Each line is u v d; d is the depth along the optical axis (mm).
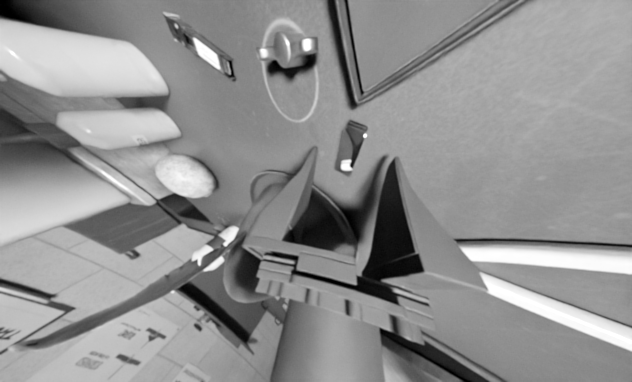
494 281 153
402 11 87
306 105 149
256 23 138
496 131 104
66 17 276
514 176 112
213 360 1836
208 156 328
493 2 78
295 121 166
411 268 85
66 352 1286
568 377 184
